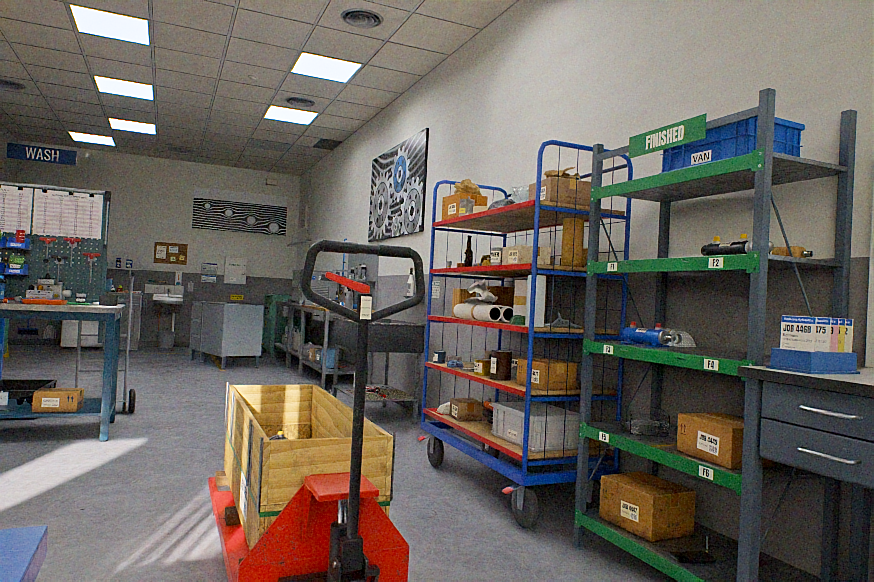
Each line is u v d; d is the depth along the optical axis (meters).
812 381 1.629
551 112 3.934
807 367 1.702
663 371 2.941
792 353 1.745
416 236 5.963
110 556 2.425
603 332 3.081
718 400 2.643
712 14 2.783
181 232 10.671
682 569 2.199
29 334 9.729
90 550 2.470
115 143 9.604
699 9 2.854
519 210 3.166
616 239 3.299
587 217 3.290
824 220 2.257
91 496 3.087
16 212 4.495
